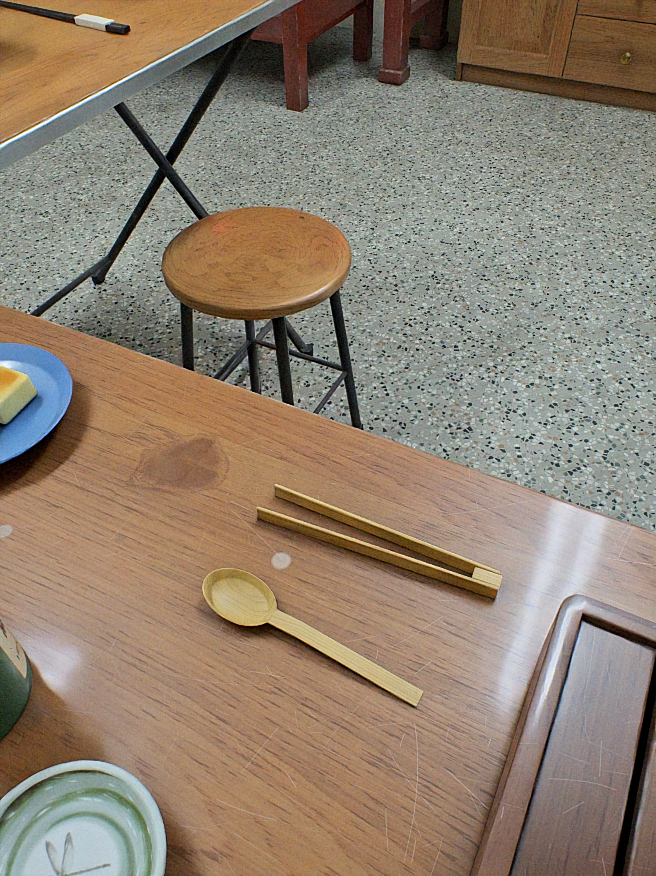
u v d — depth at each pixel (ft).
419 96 8.344
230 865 1.127
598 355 5.016
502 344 5.115
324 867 1.123
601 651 1.208
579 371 4.899
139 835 1.123
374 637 1.398
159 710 1.302
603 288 5.584
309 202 6.606
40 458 1.743
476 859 1.082
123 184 6.902
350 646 1.385
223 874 1.118
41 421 1.792
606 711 1.136
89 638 1.404
